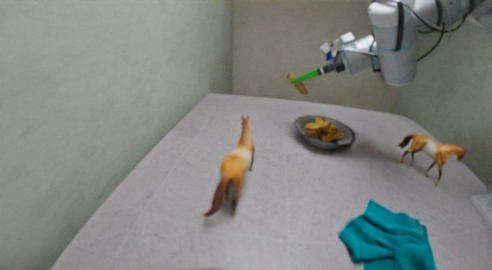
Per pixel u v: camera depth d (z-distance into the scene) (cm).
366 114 90.4
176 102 79.1
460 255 20.4
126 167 51.5
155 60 59.1
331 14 133.0
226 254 29.0
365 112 93.0
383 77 40.5
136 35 47.2
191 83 91.5
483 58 51.8
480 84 56.7
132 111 51.9
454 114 79.2
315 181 45.8
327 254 28.3
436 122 96.4
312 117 71.7
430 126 102.7
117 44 41.0
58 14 23.0
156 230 32.0
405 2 24.4
